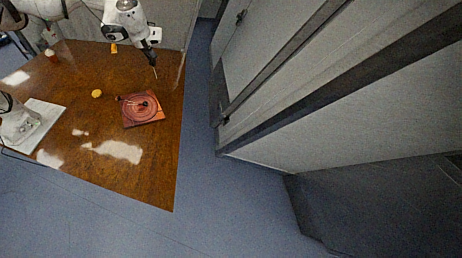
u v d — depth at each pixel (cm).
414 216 57.0
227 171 130.0
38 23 242.5
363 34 46.6
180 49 123.6
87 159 60.2
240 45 131.4
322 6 57.1
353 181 78.4
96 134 68.7
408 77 39.8
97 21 125.5
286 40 74.0
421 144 55.1
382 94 45.9
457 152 51.4
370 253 65.6
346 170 82.7
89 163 59.0
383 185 67.3
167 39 120.9
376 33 43.2
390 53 38.5
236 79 124.0
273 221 103.2
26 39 229.6
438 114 44.5
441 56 34.0
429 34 32.5
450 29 30.1
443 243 49.7
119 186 52.7
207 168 132.8
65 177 130.9
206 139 153.9
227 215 107.3
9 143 63.7
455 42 31.2
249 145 103.3
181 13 99.9
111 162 59.1
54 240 100.1
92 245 98.0
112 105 81.7
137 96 83.6
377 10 44.1
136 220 107.5
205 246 95.7
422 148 56.4
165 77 98.3
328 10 56.9
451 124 45.4
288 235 97.2
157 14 105.5
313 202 95.3
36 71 109.5
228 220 105.1
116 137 67.3
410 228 57.1
